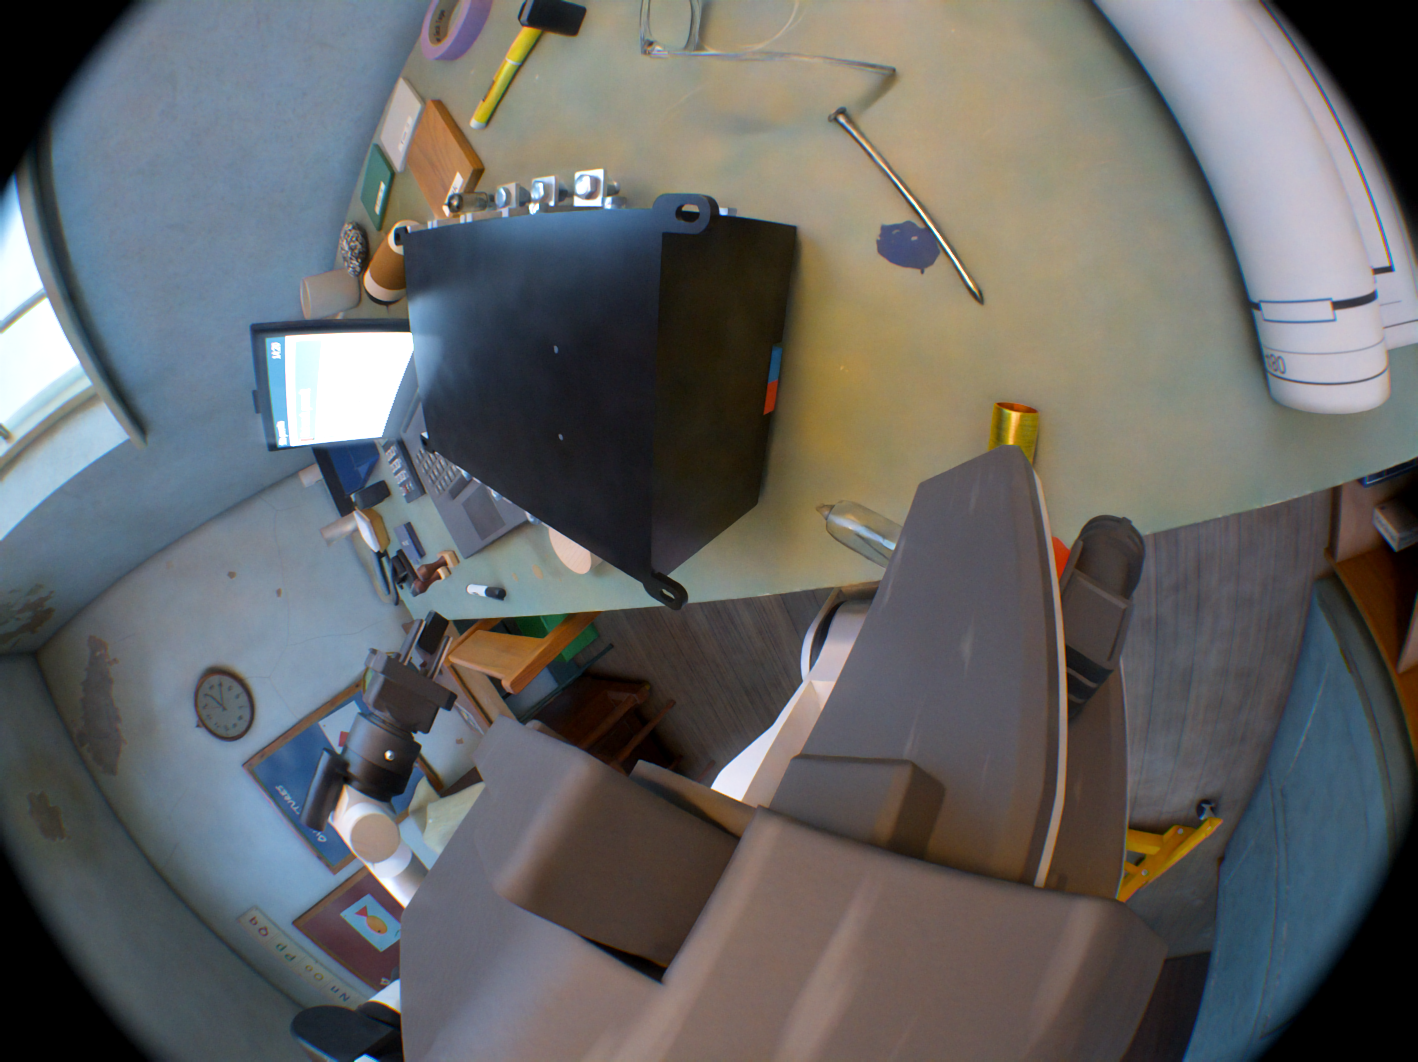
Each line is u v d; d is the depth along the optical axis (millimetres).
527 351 233
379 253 413
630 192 282
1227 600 617
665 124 242
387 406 553
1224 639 639
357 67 301
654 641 1941
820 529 323
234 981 563
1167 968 824
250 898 962
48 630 487
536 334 223
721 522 296
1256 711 584
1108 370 173
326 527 1290
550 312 210
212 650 1226
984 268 191
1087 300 166
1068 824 52
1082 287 164
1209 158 69
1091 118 115
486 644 800
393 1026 221
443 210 380
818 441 295
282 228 491
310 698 1524
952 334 218
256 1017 482
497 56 269
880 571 309
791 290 258
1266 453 123
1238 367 121
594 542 270
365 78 329
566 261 190
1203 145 68
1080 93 110
